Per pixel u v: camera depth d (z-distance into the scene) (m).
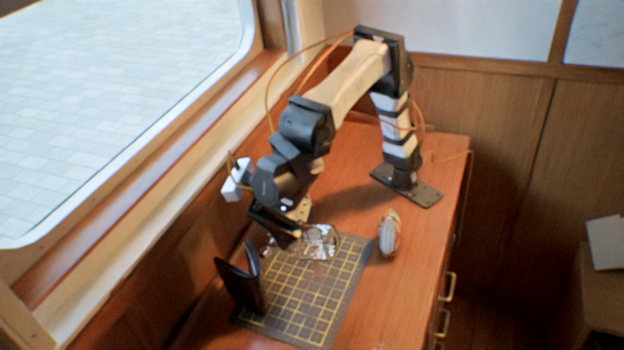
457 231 1.643
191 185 0.795
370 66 0.766
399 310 0.880
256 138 1.032
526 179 1.389
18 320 0.516
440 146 1.274
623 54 1.076
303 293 0.928
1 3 0.448
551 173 1.350
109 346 0.717
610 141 1.221
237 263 1.009
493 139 1.350
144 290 0.773
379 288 0.924
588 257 1.392
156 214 0.745
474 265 1.722
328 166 1.249
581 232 1.443
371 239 1.025
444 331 1.336
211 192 0.896
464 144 1.271
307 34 1.223
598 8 1.036
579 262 1.400
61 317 0.603
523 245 1.568
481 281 1.764
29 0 0.473
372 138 1.333
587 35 1.079
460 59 1.221
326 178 1.210
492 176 1.435
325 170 1.236
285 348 0.840
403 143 0.991
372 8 1.234
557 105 1.213
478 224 1.584
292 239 0.811
